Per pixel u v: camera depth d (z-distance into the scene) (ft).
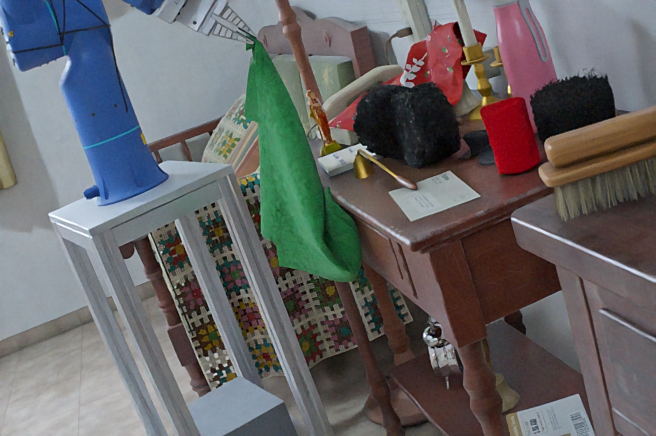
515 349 5.895
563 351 6.073
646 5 3.550
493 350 5.995
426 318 8.594
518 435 4.885
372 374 6.175
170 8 4.036
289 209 4.600
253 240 5.567
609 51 4.004
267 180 4.617
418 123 4.006
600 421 2.099
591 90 3.686
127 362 6.354
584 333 2.006
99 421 8.775
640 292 1.508
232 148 10.581
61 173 11.748
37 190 11.711
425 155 4.076
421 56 5.219
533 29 3.922
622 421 1.965
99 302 6.233
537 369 5.532
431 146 4.069
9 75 11.309
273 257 7.189
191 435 5.489
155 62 11.764
